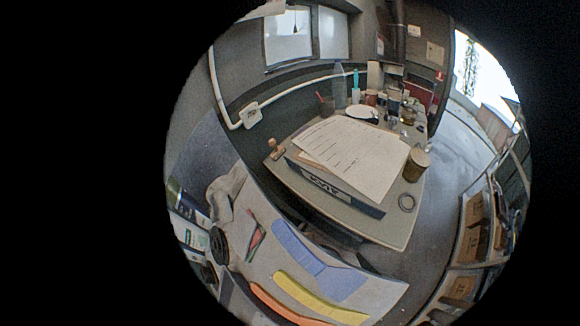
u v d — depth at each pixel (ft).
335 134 1.074
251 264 0.290
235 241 0.295
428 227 2.697
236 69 0.267
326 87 1.592
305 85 1.180
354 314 0.169
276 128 1.207
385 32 1.568
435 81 3.131
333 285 0.301
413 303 0.936
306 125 1.528
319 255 0.414
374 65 1.698
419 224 2.821
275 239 0.438
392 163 0.864
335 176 0.822
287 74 0.881
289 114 1.286
